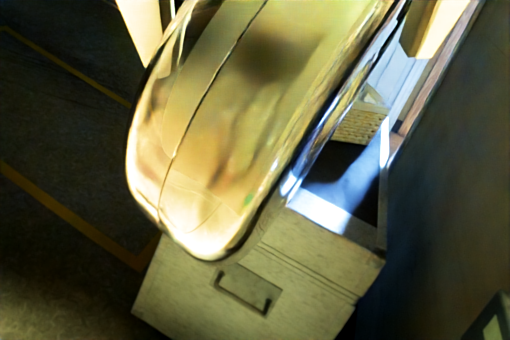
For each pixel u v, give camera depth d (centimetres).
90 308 104.3
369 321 109.7
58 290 105.3
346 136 116.2
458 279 76.8
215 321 91.7
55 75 196.8
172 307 94.7
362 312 118.9
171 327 95.7
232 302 89.6
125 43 257.7
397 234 124.7
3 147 143.1
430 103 162.9
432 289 84.8
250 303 88.0
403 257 110.3
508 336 45.3
